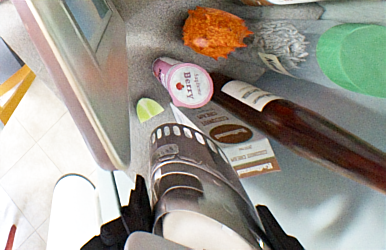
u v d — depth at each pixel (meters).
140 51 0.310
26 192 1.044
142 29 0.314
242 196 0.133
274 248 0.108
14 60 0.813
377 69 0.164
